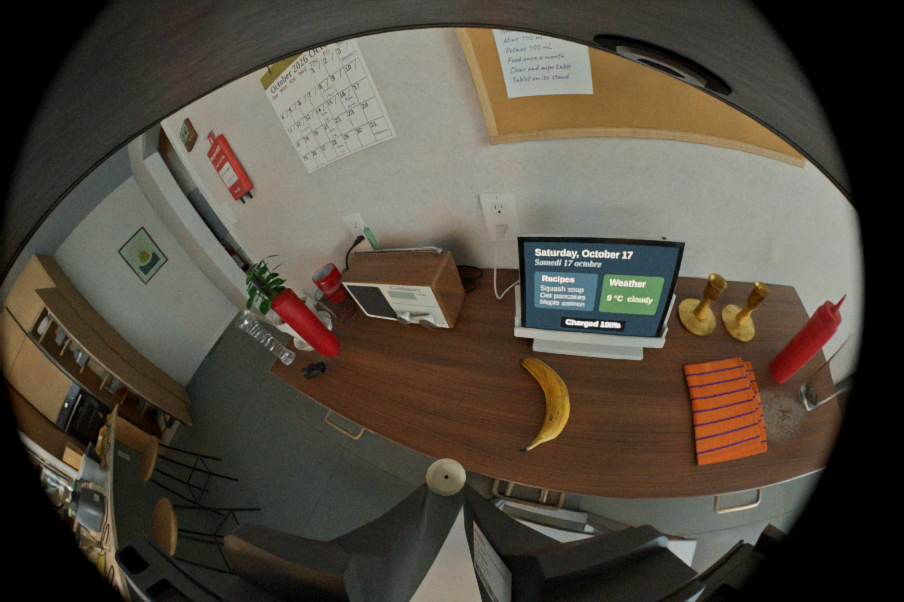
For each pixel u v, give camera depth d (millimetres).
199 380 2112
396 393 431
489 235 516
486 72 271
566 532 205
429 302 446
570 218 412
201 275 2424
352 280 503
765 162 116
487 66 263
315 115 423
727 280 289
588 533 196
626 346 320
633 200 324
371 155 474
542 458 271
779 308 172
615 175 312
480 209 483
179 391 1844
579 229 419
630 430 242
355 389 464
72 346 744
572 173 348
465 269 615
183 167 1493
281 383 1664
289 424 1363
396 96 356
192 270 2302
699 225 274
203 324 2458
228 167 612
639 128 228
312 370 506
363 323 600
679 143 213
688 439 184
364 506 886
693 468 152
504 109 307
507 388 369
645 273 259
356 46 287
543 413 318
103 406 846
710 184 218
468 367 423
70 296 685
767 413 110
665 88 165
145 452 668
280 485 1036
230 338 2499
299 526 829
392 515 58
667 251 228
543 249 321
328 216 677
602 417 275
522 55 231
